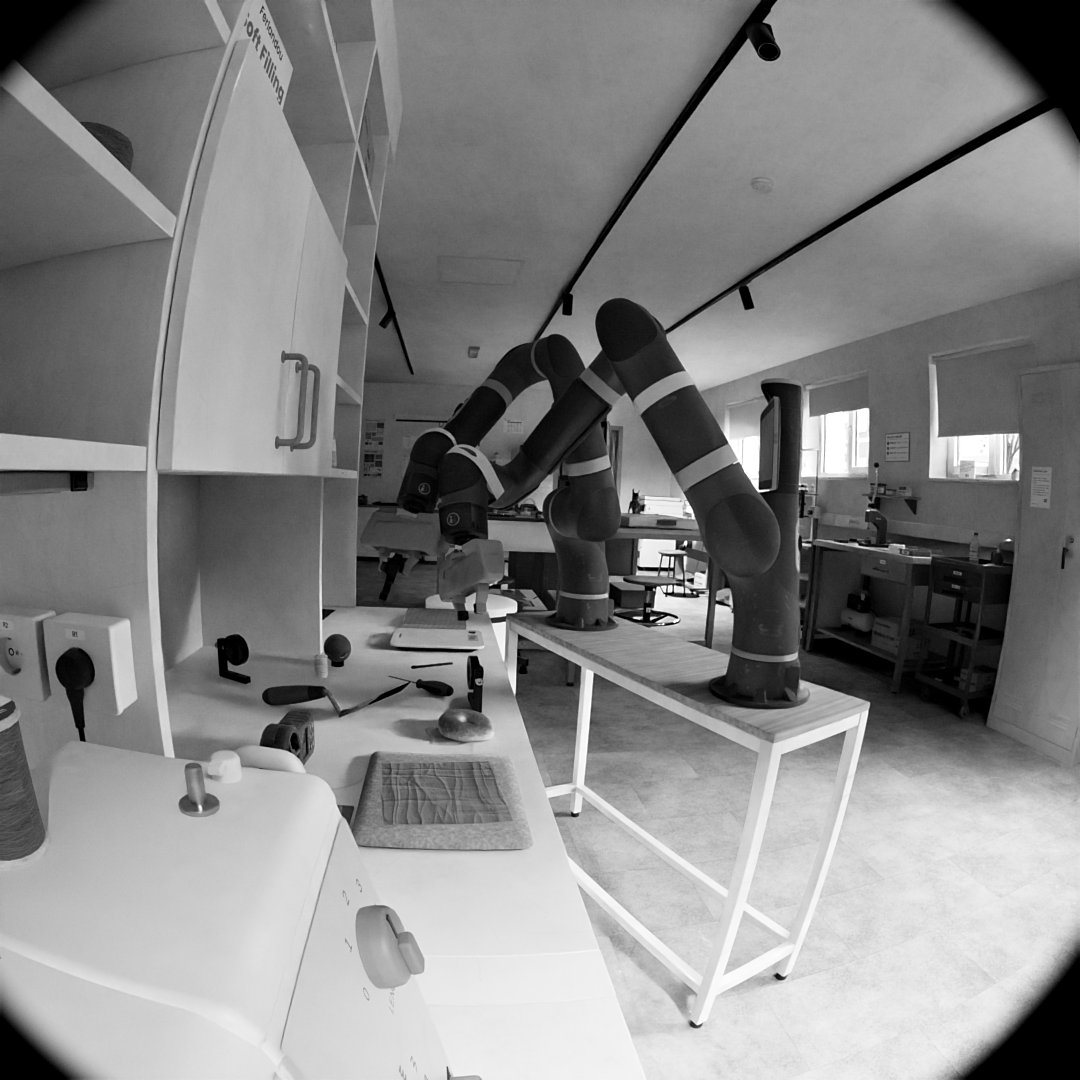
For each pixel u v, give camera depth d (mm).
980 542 3178
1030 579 2371
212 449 603
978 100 1209
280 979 107
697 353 5973
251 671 1166
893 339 4084
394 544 1221
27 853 110
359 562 8465
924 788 2028
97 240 436
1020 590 2443
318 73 917
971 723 2656
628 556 5273
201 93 450
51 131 241
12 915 88
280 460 887
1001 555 2815
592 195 2685
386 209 2904
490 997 388
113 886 114
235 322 629
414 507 1268
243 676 1092
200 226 483
